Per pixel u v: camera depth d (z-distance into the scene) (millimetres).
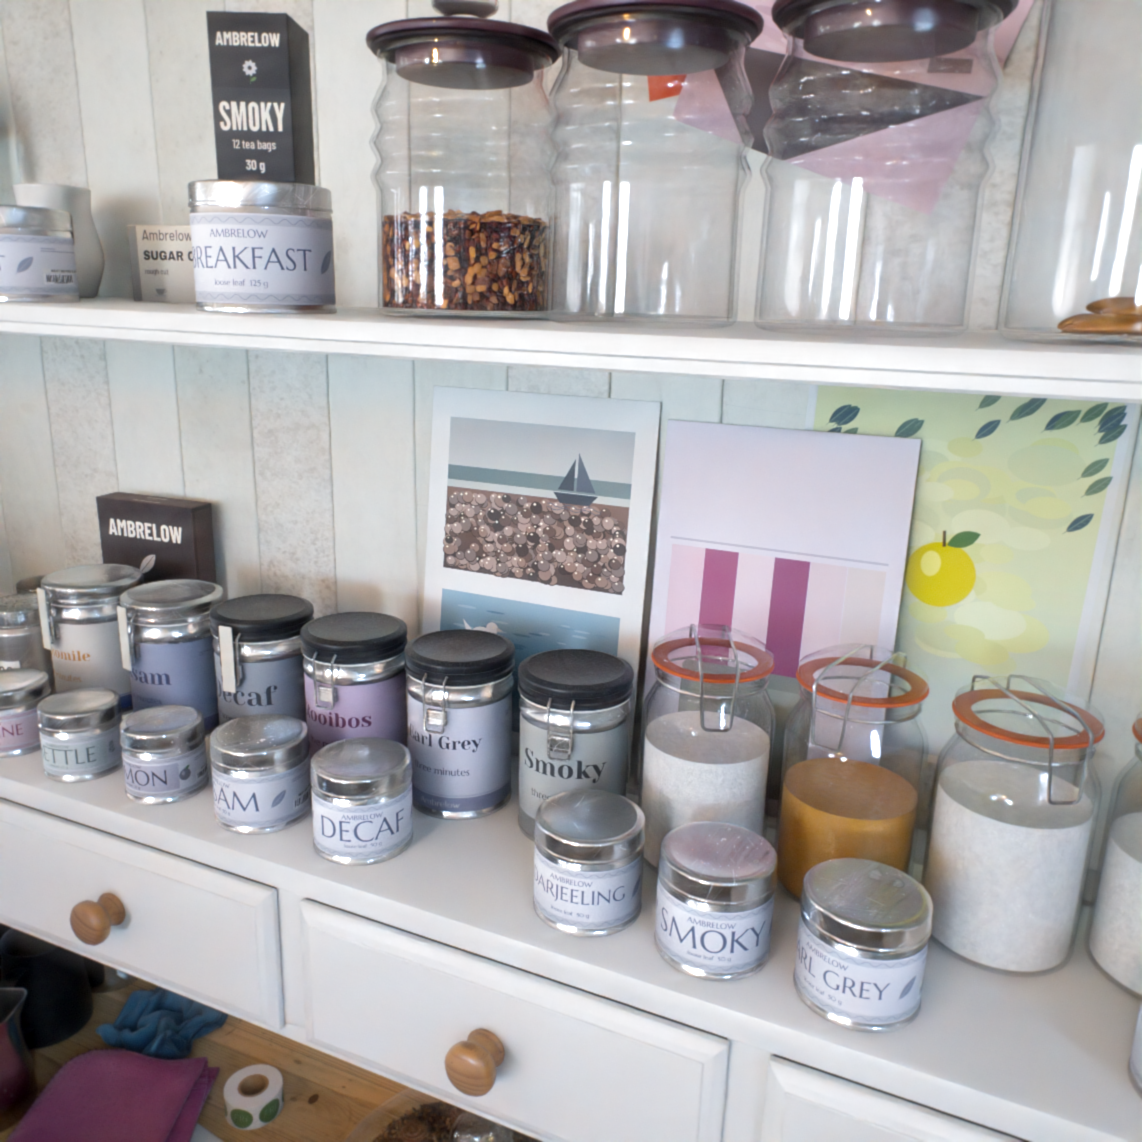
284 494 978
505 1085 665
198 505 992
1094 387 446
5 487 1149
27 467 1126
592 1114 639
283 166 648
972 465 705
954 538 722
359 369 907
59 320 702
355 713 800
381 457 919
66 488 1107
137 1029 1104
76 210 903
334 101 853
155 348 1004
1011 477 697
